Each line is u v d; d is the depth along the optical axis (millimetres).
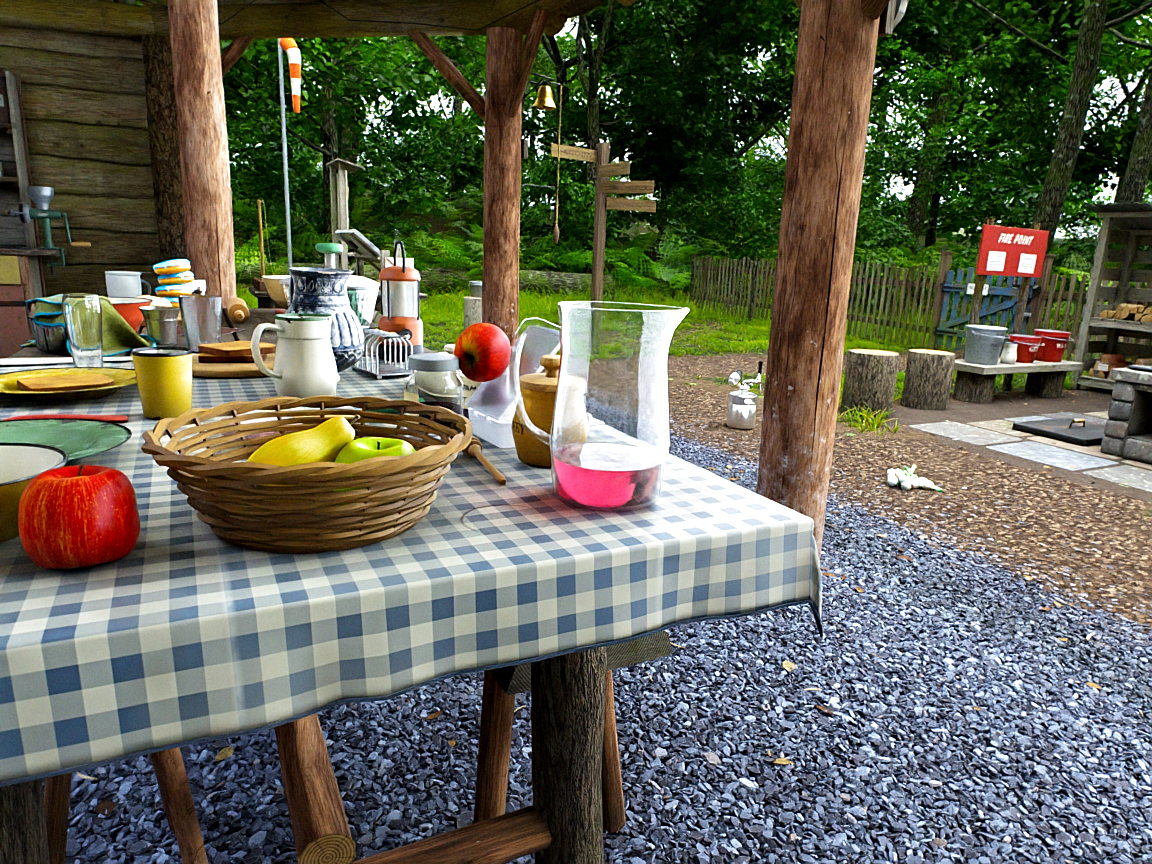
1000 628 2209
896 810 1416
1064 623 2202
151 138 4258
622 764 1528
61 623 466
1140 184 16830
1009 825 1385
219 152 3363
